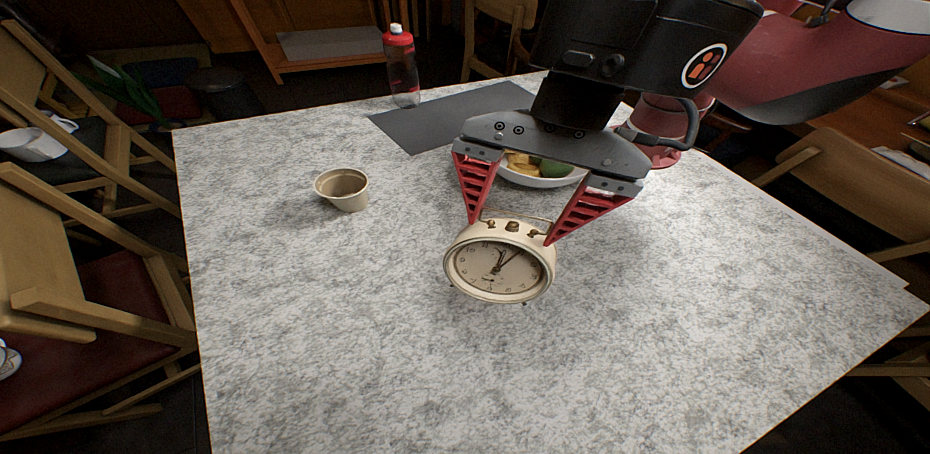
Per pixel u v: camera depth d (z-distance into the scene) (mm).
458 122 823
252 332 464
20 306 387
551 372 457
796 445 984
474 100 894
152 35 2200
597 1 146
